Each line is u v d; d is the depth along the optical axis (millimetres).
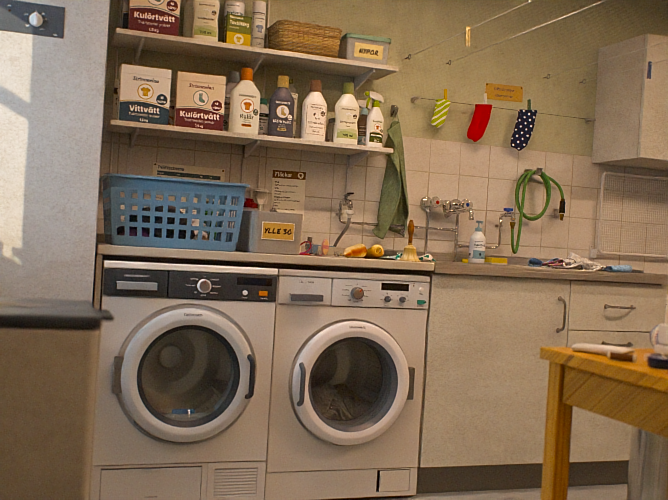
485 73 3883
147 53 3377
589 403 1813
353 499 3120
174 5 3175
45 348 1210
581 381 1843
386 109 3725
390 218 3664
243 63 3507
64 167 2670
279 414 2981
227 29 3274
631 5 4139
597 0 4073
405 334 3134
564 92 4027
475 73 3866
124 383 2739
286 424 2990
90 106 2691
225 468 2905
